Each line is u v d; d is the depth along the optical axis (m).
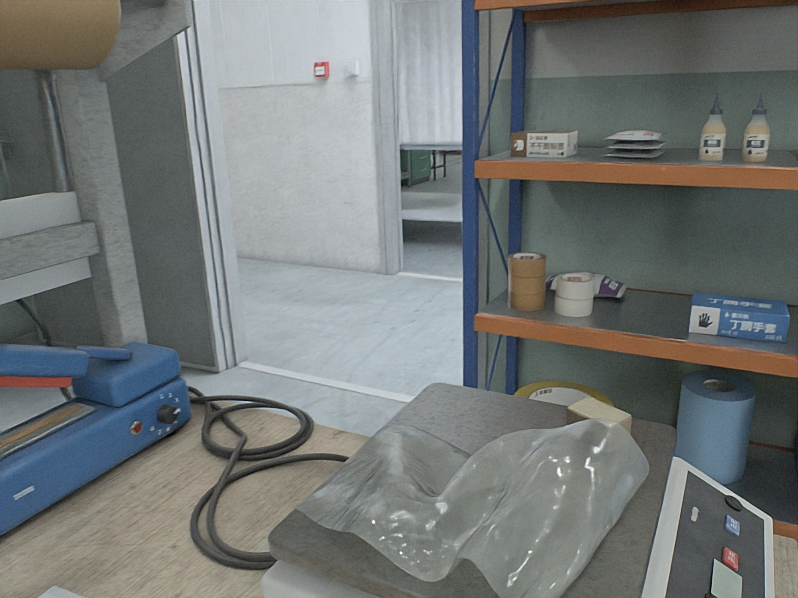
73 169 0.768
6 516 0.573
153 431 0.717
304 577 0.421
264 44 4.226
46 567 0.544
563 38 1.849
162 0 0.668
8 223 0.712
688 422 1.729
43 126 0.750
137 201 2.745
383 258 4.263
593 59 1.828
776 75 1.633
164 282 2.824
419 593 0.365
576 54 1.845
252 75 4.342
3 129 2.934
